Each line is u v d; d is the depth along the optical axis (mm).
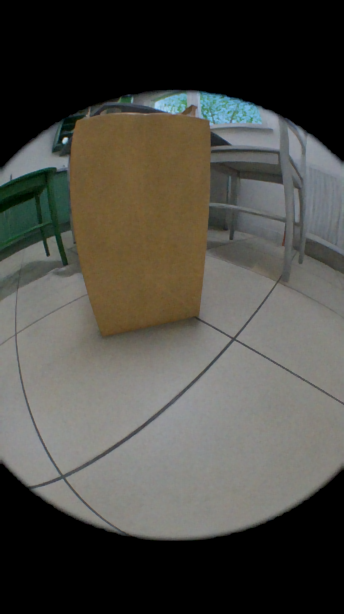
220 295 381
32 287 439
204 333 284
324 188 471
